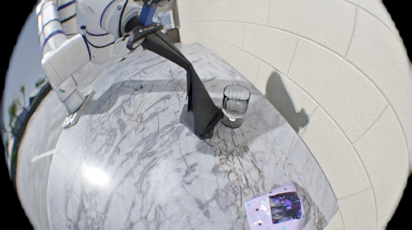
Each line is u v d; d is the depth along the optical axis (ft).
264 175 0.848
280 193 0.615
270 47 1.492
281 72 1.483
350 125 0.598
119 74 2.557
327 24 0.490
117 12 0.360
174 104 1.493
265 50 1.628
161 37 0.662
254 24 1.568
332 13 0.349
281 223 0.426
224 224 0.603
